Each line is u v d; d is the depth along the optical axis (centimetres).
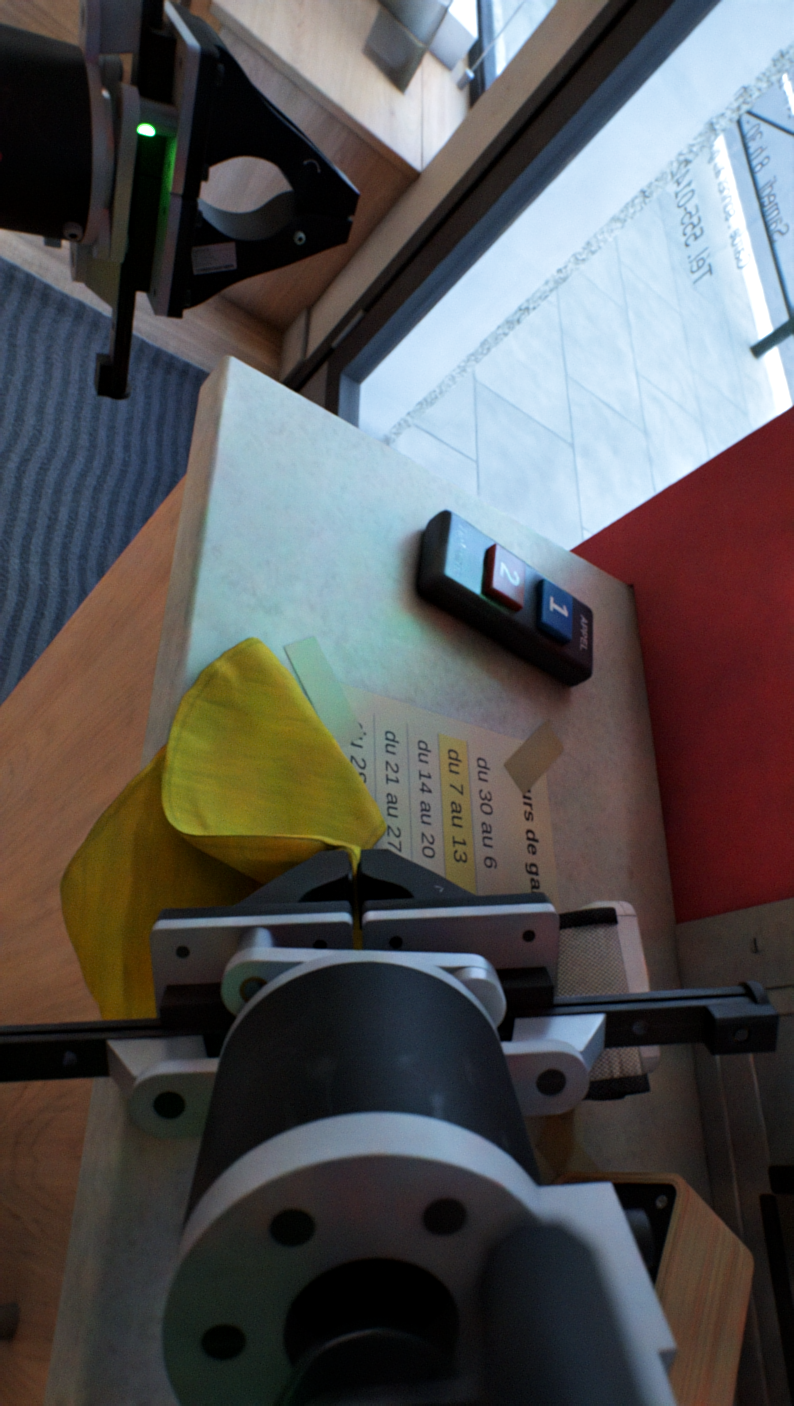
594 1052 18.0
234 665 34.9
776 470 52.9
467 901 19.4
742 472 55.0
